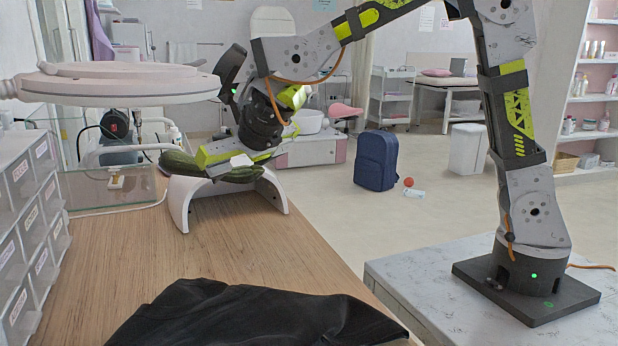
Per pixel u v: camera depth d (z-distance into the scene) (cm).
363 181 309.1
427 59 522.3
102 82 26.4
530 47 45.8
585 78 302.6
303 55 49.6
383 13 46.7
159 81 28.0
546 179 50.4
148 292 55.5
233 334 44.8
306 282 58.6
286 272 60.9
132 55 293.2
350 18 47.1
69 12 221.6
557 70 293.6
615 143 342.2
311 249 67.7
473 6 44.8
